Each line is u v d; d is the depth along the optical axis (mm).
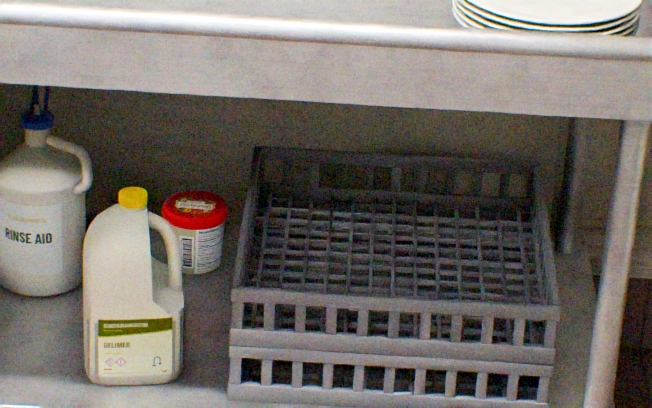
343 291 3269
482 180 3489
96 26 2555
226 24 2549
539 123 3432
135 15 2552
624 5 2693
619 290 2791
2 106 3458
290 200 3308
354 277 3086
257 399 2950
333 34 2548
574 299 3282
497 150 3460
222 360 3055
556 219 3518
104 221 2907
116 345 2936
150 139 3477
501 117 3430
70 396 2944
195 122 3457
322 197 3333
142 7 2764
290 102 3432
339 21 2555
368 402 2945
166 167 3502
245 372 3006
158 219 2925
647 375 3563
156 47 2567
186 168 3501
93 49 2572
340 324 2959
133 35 2561
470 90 2579
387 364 2912
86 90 3437
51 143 3128
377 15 2780
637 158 2692
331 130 3454
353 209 3290
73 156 3499
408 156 3294
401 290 3052
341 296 2860
